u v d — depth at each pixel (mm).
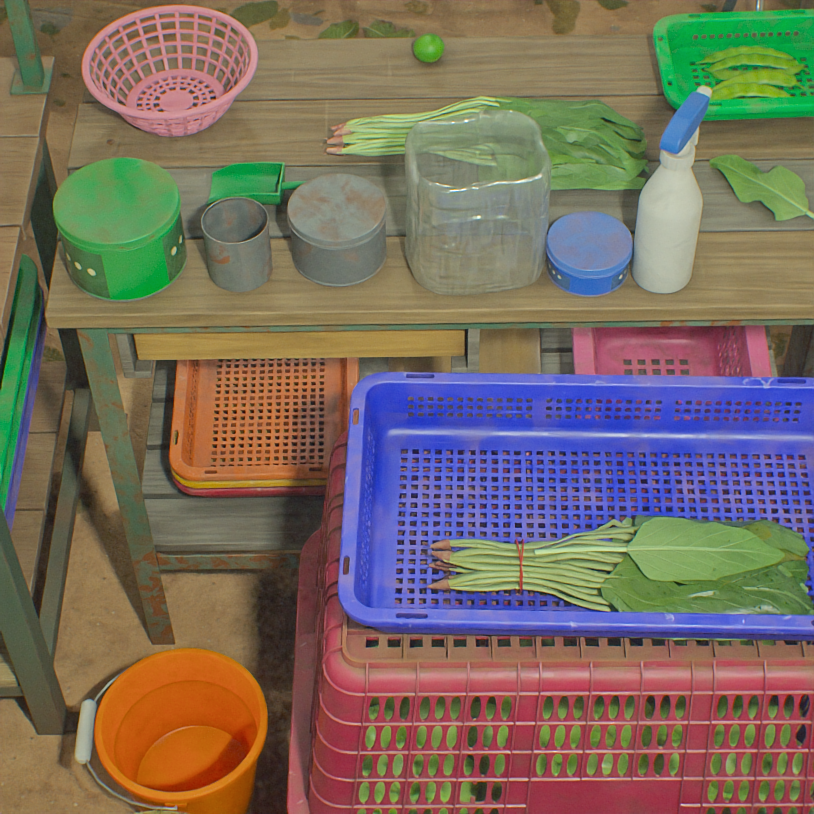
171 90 2231
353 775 1878
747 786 2184
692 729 1818
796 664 1767
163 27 3502
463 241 1916
